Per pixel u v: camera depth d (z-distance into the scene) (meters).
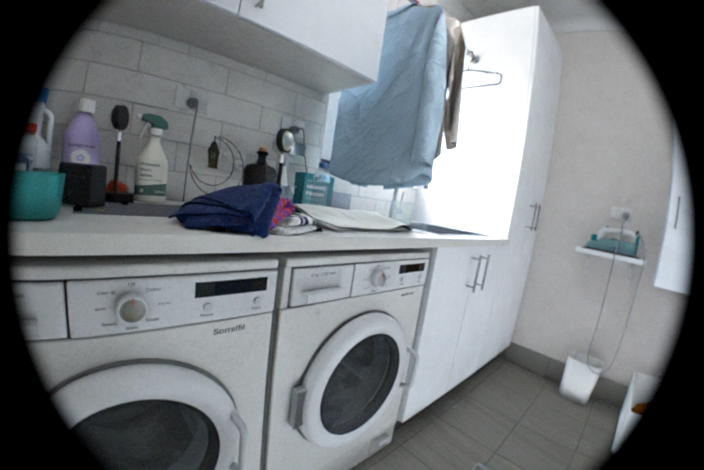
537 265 1.953
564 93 1.814
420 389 1.217
